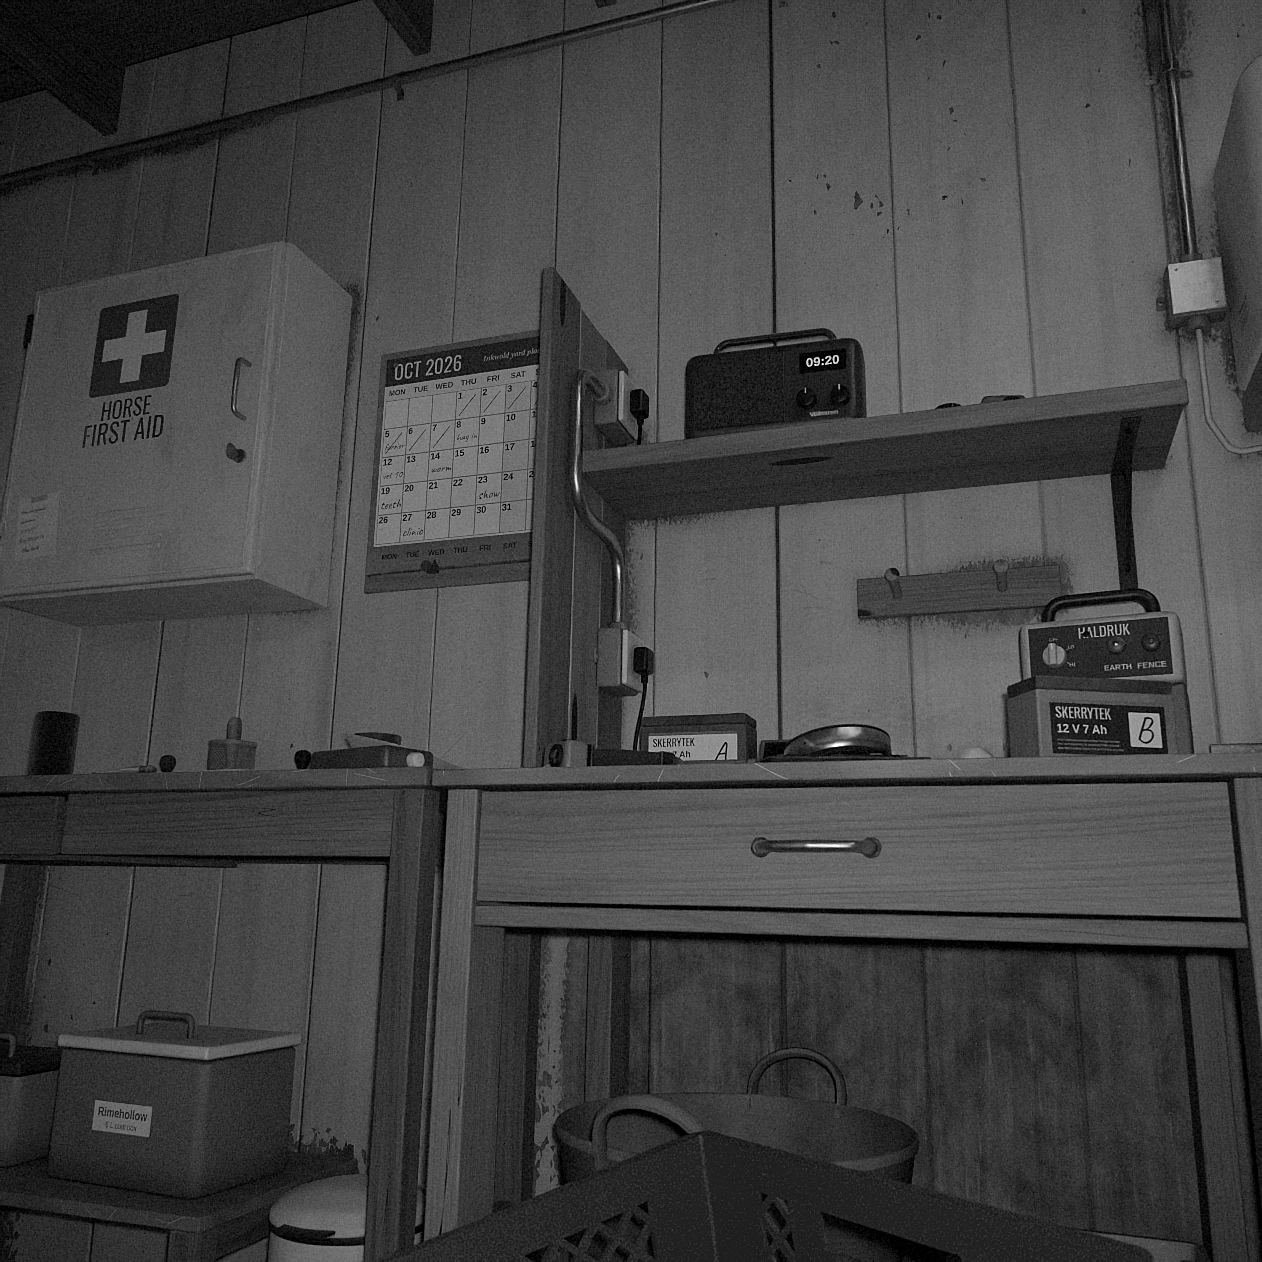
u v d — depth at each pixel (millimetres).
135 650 2165
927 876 1068
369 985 1842
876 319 1804
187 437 1948
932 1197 745
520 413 1978
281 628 2062
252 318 1959
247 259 1994
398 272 2156
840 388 1552
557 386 1612
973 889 1052
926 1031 1553
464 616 1937
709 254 1935
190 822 1530
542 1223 830
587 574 1683
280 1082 1685
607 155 2053
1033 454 1559
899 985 1570
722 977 1655
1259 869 978
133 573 1918
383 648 1978
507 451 1969
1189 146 1697
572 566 1627
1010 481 1660
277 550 1906
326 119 2310
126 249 2422
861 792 1106
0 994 2003
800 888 1105
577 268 2020
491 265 2085
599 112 2081
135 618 2144
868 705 1671
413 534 1996
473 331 2065
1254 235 1440
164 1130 1556
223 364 1958
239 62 2434
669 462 1581
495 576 1922
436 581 1960
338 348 2120
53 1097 1760
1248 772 972
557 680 1548
